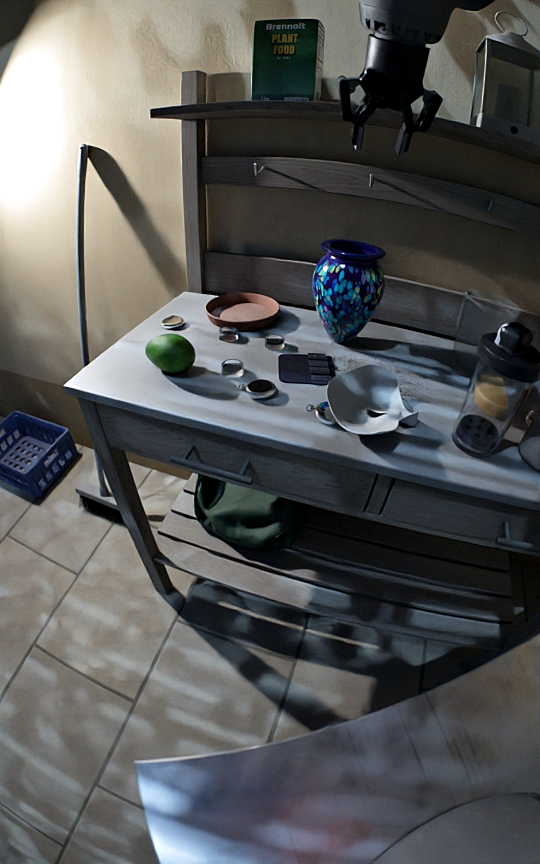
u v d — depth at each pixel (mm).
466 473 494
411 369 700
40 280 1136
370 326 835
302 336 776
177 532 1092
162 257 963
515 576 1239
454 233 711
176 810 185
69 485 1501
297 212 792
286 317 845
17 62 611
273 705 917
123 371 650
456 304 778
